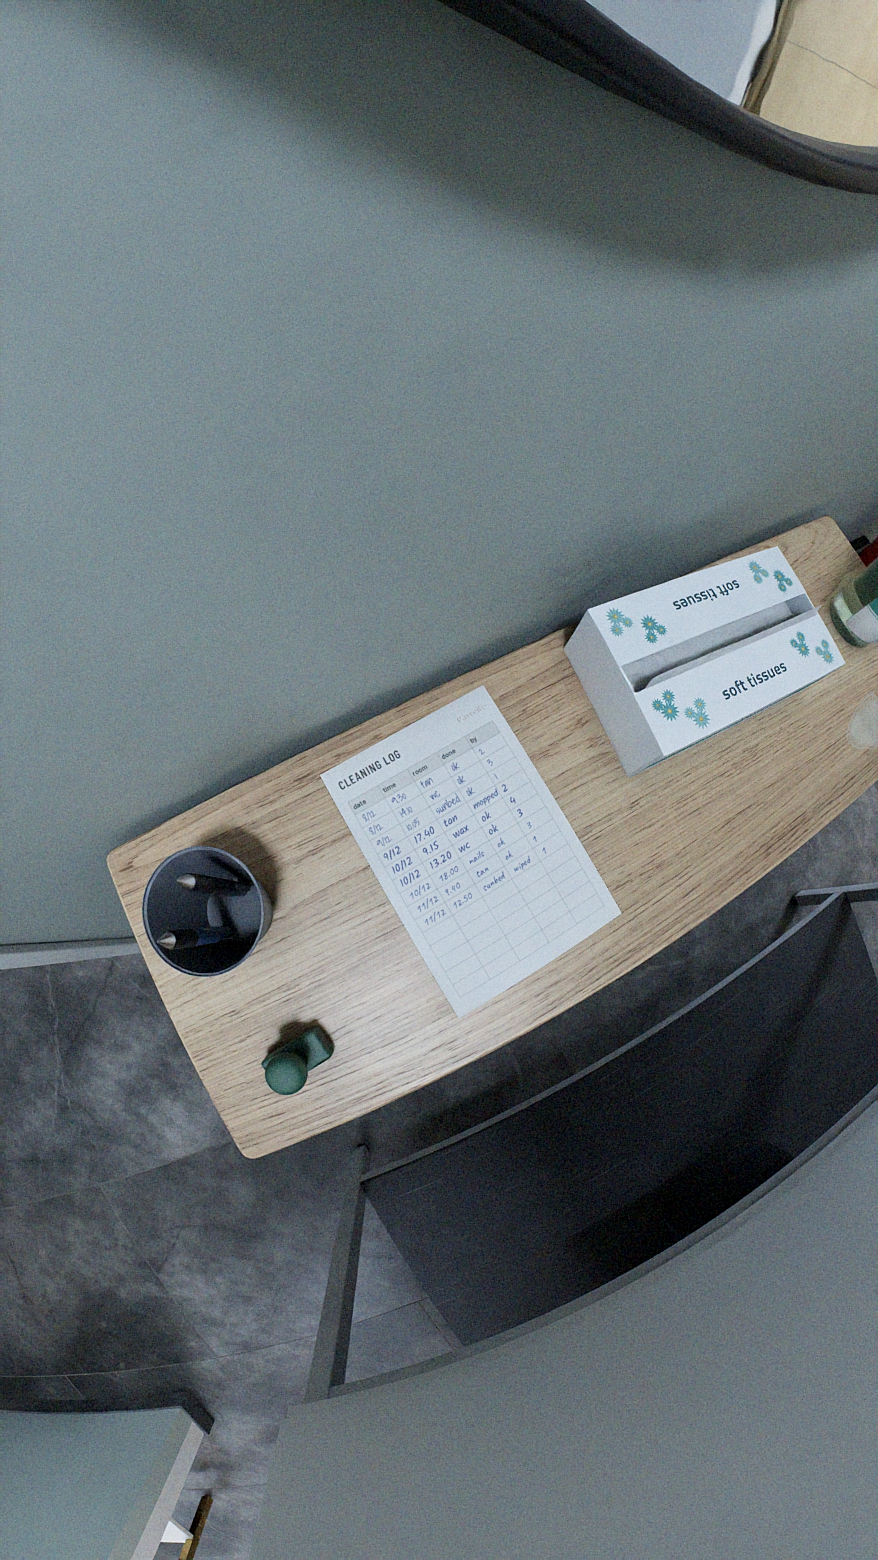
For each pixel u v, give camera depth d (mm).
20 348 97
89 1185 1099
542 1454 224
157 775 382
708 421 275
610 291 160
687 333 195
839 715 465
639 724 398
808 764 453
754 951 1257
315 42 55
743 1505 110
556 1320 398
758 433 309
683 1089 977
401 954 416
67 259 83
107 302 99
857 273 167
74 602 194
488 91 77
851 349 237
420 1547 155
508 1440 250
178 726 334
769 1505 100
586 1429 236
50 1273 1018
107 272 92
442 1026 405
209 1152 1139
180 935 299
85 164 64
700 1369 248
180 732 342
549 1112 971
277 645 308
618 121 89
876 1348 170
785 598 413
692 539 453
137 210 81
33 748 265
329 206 101
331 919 422
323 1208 1113
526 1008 408
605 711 443
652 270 154
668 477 325
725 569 417
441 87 74
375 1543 164
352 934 419
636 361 205
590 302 164
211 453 166
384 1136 1160
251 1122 384
